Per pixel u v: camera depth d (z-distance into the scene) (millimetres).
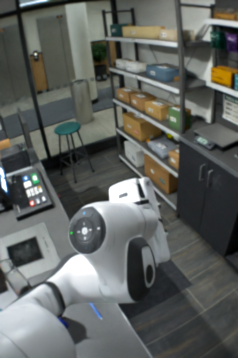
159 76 1962
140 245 395
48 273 1020
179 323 1598
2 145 2193
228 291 1740
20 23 2286
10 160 1648
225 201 1679
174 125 2053
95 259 365
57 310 363
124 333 779
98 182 3076
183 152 1960
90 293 397
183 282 1881
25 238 1195
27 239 1189
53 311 352
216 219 1842
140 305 1764
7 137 2786
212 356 1330
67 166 3438
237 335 1417
